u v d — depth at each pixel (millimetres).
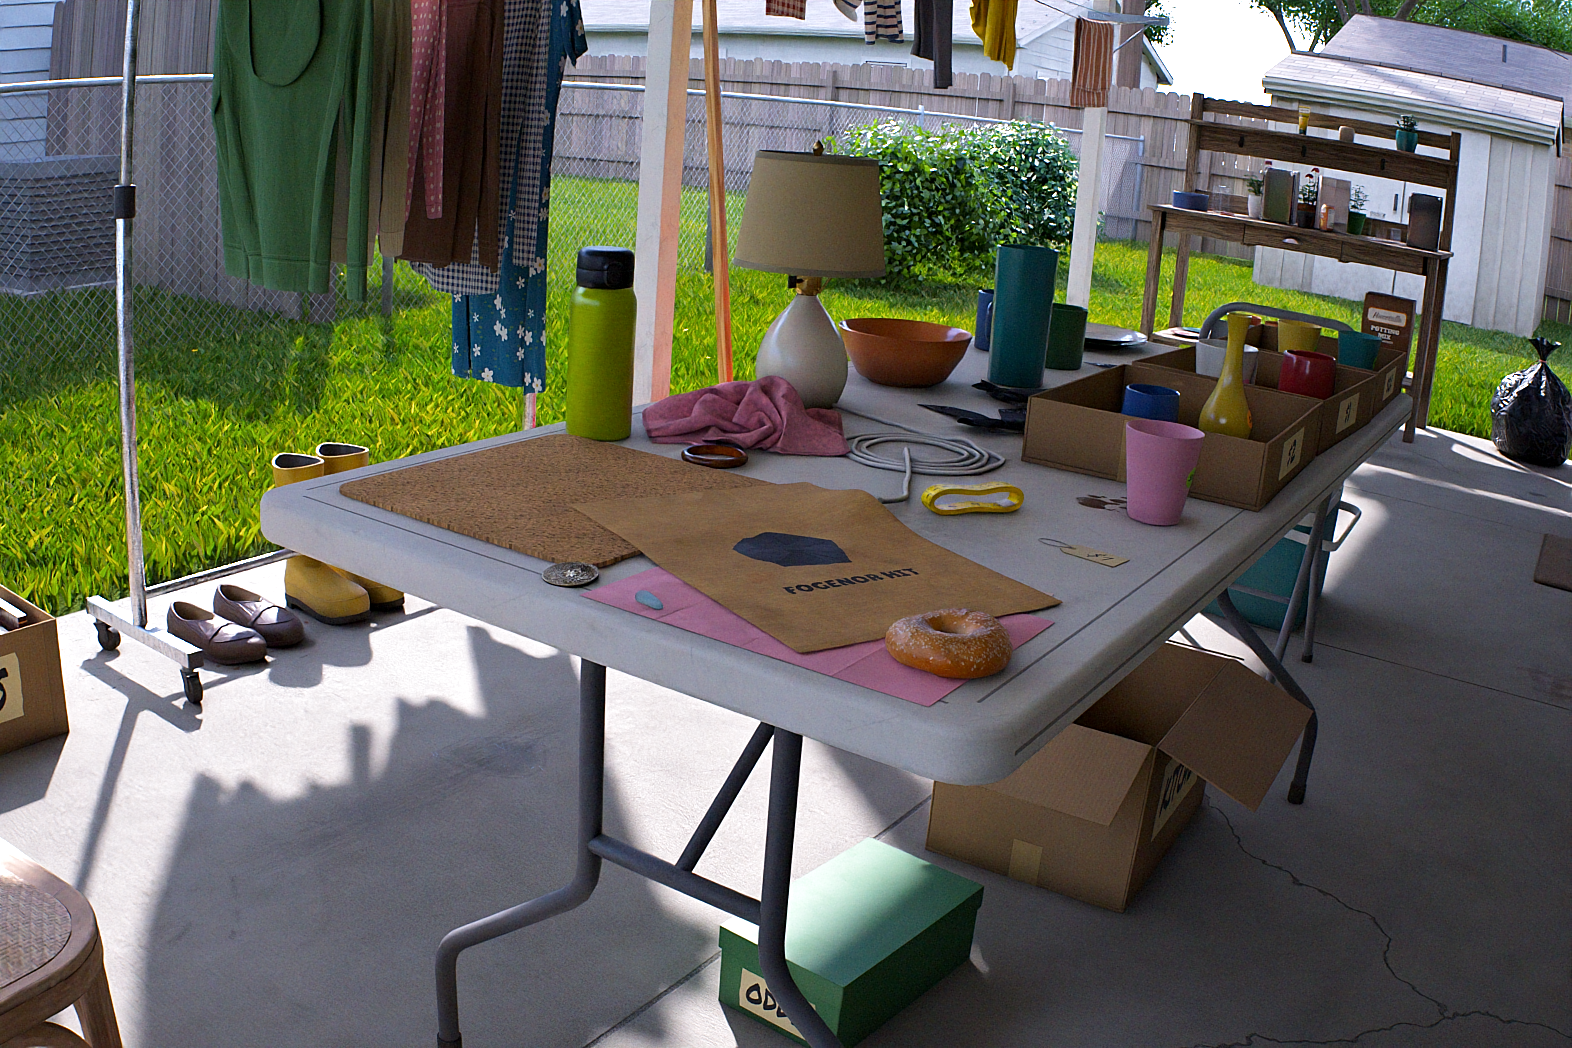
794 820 1220
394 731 2450
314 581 2908
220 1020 1605
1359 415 1920
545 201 3023
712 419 1542
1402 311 5798
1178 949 1934
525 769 2356
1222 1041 1716
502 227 2935
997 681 949
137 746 2283
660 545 1167
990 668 943
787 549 1192
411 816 2165
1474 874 2145
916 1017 1759
